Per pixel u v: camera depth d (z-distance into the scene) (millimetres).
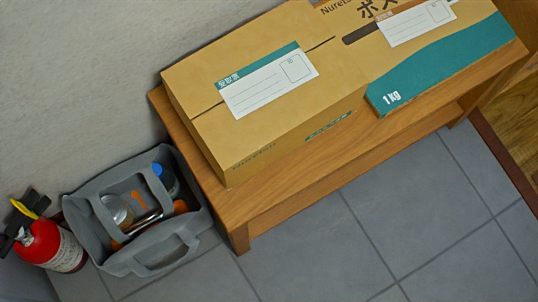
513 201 1486
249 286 1416
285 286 1417
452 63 1085
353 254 1442
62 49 832
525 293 1416
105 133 1163
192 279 1418
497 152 1521
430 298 1412
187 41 1022
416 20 1109
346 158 1055
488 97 1489
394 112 1082
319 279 1423
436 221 1469
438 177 1502
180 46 1024
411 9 1116
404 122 1077
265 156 974
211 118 925
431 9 1117
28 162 1080
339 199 1482
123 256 1211
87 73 929
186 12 936
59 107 971
